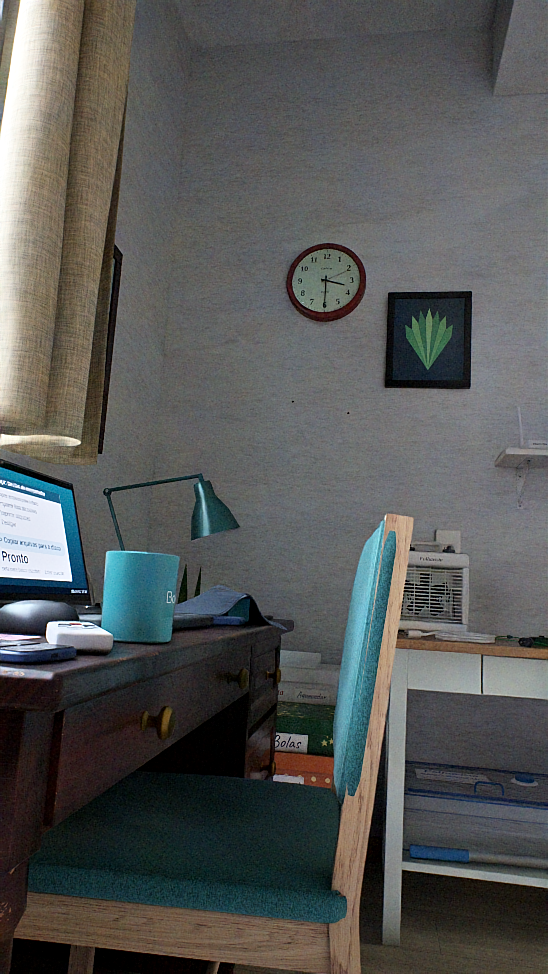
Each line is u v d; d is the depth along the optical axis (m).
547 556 2.213
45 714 0.508
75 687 0.475
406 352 2.380
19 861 0.478
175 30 2.555
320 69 2.644
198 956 0.799
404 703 1.702
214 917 0.804
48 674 0.454
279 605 2.326
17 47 1.122
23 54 1.105
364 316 2.448
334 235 2.519
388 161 2.533
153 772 1.224
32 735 0.490
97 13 1.242
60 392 1.116
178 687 0.829
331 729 1.719
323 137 2.593
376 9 2.519
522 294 2.369
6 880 0.471
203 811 1.031
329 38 2.660
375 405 2.388
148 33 2.280
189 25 2.642
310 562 2.333
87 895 0.804
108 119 1.238
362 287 2.423
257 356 2.489
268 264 2.542
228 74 2.706
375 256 2.479
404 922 1.740
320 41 2.664
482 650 1.665
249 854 0.857
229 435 2.456
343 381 2.421
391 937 1.619
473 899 1.902
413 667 1.718
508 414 2.308
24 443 1.184
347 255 2.464
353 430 2.385
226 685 1.095
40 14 1.105
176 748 1.297
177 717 0.829
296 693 2.019
